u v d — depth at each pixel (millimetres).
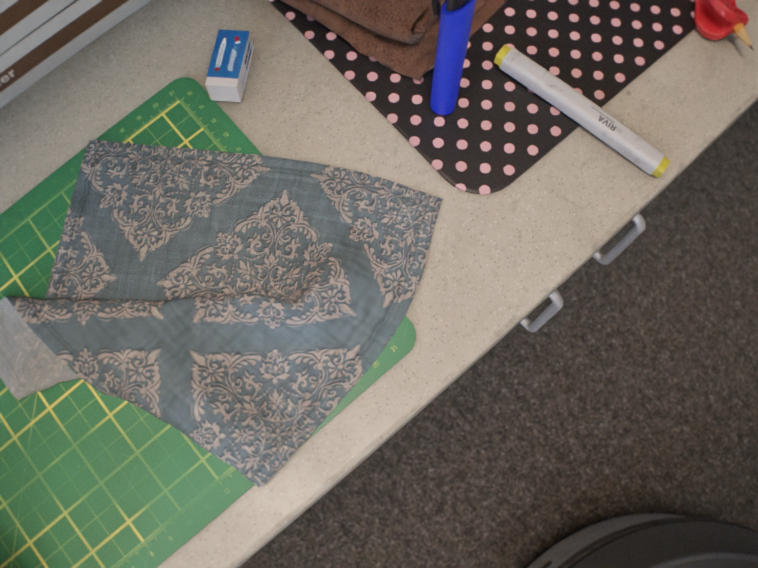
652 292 1253
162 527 332
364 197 380
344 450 344
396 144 390
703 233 1284
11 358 353
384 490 1163
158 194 378
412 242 373
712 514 1141
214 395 338
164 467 340
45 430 345
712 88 400
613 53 404
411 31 385
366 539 1141
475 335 360
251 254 369
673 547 870
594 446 1178
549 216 377
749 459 1166
